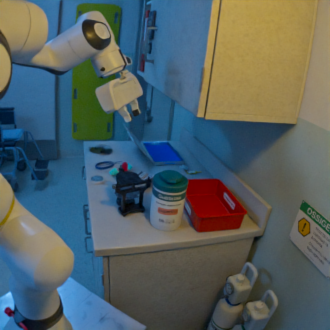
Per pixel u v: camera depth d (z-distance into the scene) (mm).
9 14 348
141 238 834
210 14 591
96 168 1212
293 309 768
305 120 751
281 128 856
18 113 2937
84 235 2125
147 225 898
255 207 965
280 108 747
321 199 696
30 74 2807
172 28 839
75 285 791
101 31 634
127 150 1460
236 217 894
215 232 898
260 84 697
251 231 921
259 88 701
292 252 801
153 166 1315
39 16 415
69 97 3124
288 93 734
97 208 951
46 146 3198
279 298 841
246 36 632
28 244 417
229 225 903
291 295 786
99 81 3120
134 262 831
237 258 968
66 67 665
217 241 889
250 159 1030
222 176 1194
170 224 869
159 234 862
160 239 840
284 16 634
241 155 1088
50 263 410
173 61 839
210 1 586
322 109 685
